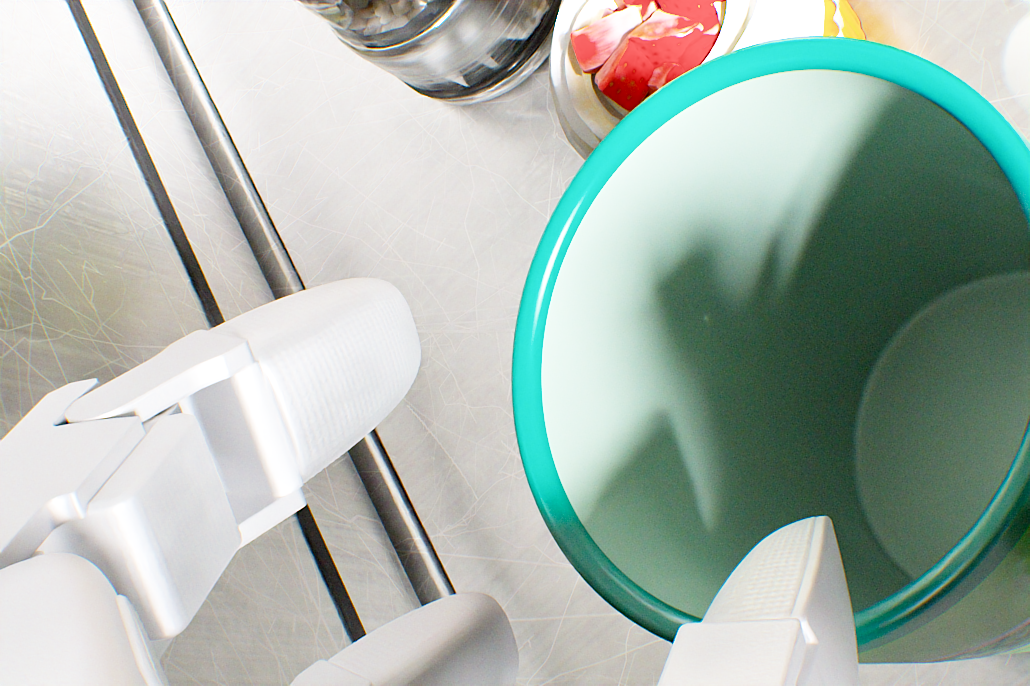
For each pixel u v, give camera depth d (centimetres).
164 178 44.2
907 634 21.6
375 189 43.5
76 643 15.6
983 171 25.7
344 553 38.2
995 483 31.3
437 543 39.9
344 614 36.4
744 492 29.3
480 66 39.8
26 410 33.1
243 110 47.4
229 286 42.8
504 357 39.7
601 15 34.7
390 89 43.9
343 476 40.5
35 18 45.1
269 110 46.7
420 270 42.0
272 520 22.7
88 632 15.8
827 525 19.9
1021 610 23.4
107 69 45.9
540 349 25.6
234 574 34.5
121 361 36.8
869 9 35.4
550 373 25.7
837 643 18.4
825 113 25.2
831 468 32.3
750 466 29.9
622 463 26.5
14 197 38.2
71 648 15.5
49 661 15.3
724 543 27.4
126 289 39.0
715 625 18.0
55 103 42.6
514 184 40.6
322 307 23.4
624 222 26.2
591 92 34.1
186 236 42.7
